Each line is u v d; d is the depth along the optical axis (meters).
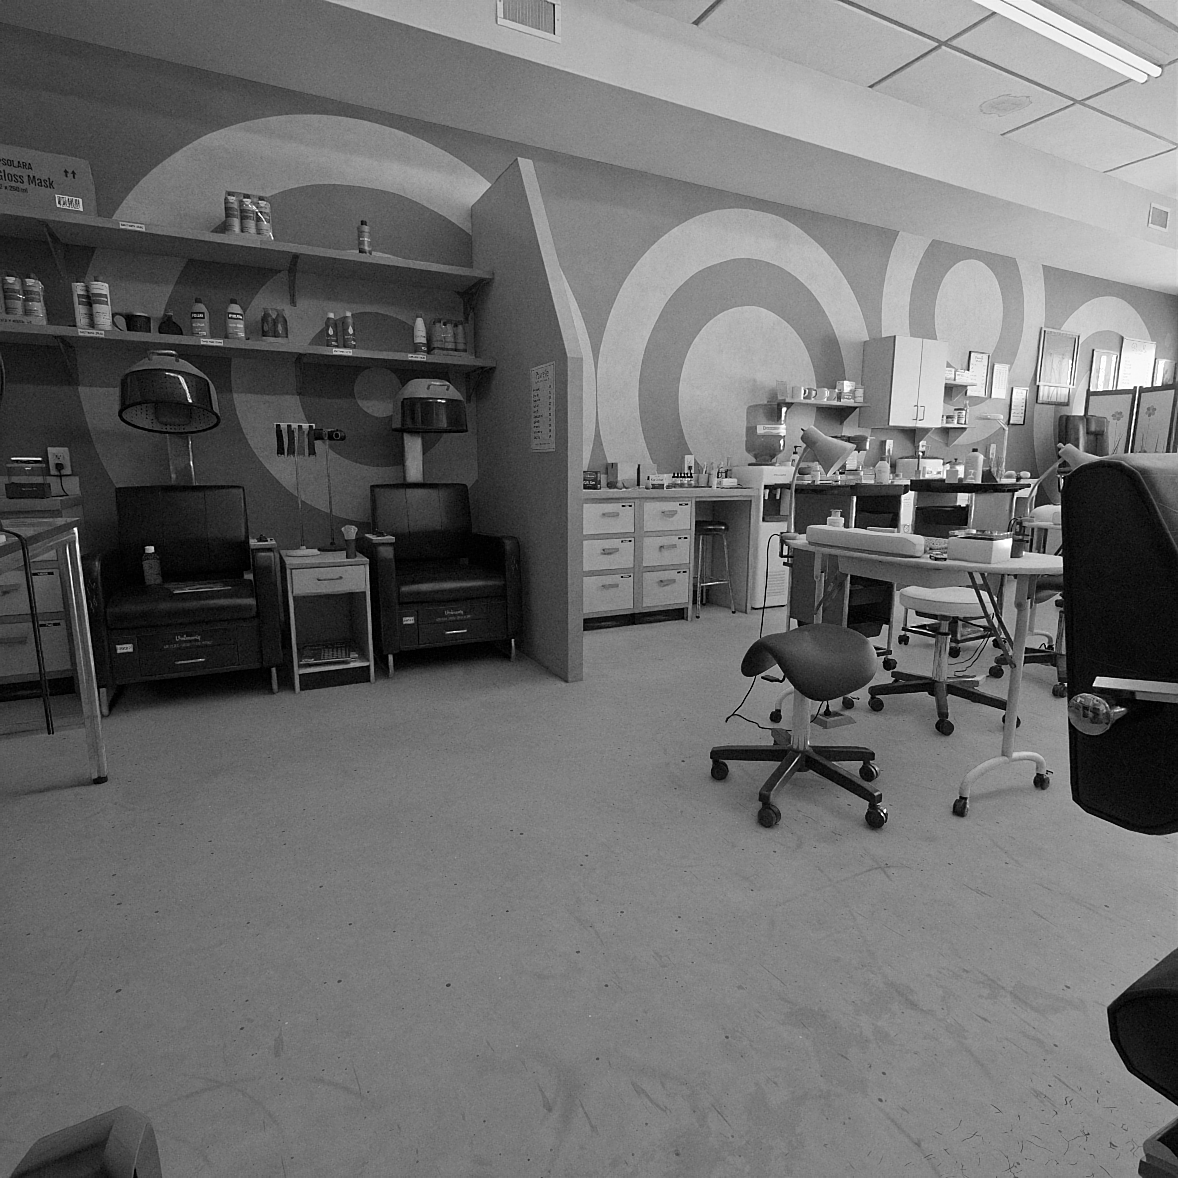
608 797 2.001
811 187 4.379
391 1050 1.132
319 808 1.932
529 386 3.195
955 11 3.239
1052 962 1.338
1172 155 4.724
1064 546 0.505
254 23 2.771
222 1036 1.159
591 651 3.584
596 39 3.139
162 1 2.642
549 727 2.537
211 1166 0.944
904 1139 0.985
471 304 3.802
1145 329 6.922
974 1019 1.200
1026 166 4.616
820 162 4.020
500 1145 0.975
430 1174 0.934
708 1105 1.036
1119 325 6.702
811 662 1.848
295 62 3.038
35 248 2.923
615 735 2.464
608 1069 1.098
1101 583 0.481
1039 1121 1.013
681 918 1.466
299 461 3.524
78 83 2.905
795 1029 1.177
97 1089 1.060
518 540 3.471
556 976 1.298
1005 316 5.898
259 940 1.394
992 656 3.510
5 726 1.953
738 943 1.389
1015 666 1.911
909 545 1.937
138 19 2.749
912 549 1.937
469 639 3.233
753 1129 0.999
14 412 2.975
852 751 2.075
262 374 3.387
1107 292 6.527
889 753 2.315
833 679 1.847
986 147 4.412
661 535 4.107
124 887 1.568
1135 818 0.474
